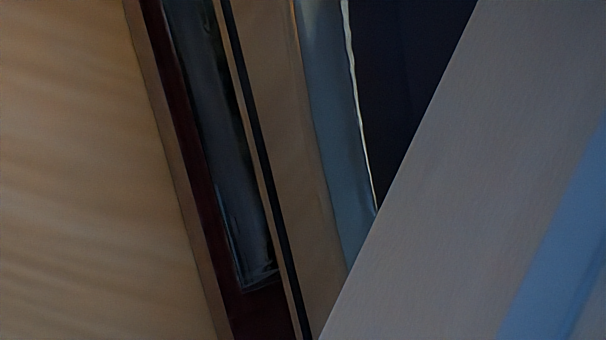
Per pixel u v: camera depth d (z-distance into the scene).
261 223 0.181
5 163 0.176
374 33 0.138
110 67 0.179
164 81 0.174
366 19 0.137
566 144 0.091
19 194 0.177
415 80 0.141
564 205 0.089
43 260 0.179
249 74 0.153
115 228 0.182
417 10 0.138
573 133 0.091
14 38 0.175
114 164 0.180
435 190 0.103
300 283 0.159
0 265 0.177
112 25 0.178
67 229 0.180
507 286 0.090
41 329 0.180
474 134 0.101
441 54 0.141
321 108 0.142
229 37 0.153
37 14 0.175
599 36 0.092
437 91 0.109
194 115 0.176
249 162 0.179
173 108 0.174
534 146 0.094
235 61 0.154
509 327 0.089
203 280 0.184
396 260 0.104
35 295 0.179
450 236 0.099
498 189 0.096
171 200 0.183
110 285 0.182
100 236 0.181
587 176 0.088
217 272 0.179
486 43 0.105
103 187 0.180
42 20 0.175
